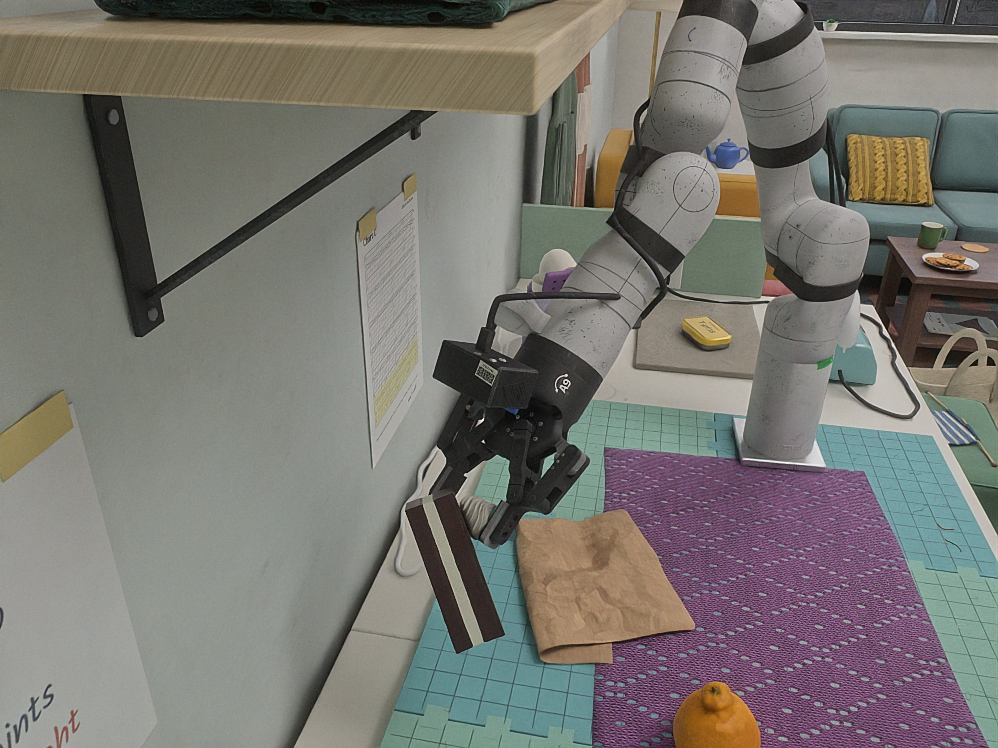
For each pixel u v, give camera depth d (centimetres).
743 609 84.4
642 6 368.9
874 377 130.1
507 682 76.0
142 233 45.1
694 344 143.1
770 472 106.6
